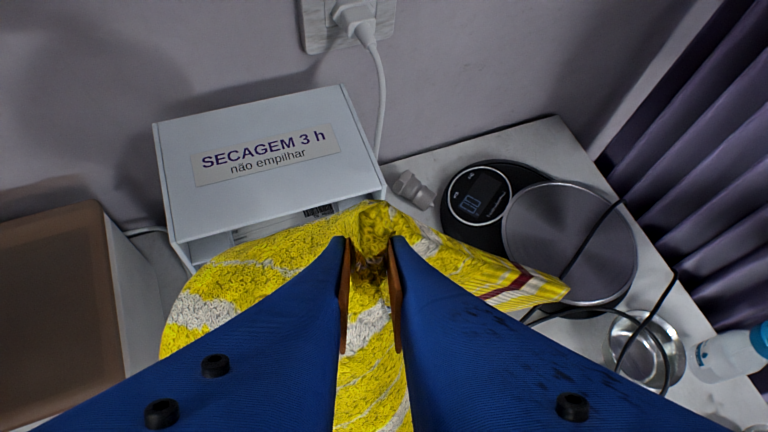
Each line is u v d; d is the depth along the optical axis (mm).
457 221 567
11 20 312
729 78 562
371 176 364
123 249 423
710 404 495
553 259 535
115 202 500
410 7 433
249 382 51
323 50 420
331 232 126
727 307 655
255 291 130
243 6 369
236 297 133
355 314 110
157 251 537
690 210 698
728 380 509
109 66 368
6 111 365
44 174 432
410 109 561
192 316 140
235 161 362
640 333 522
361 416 133
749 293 654
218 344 59
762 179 527
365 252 103
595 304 507
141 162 466
